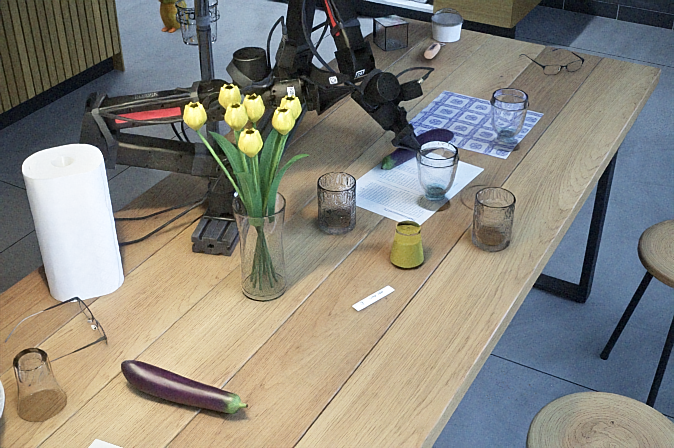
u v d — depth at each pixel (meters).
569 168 2.035
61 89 4.072
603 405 1.811
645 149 3.649
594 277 2.927
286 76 1.671
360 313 1.607
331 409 1.408
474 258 1.745
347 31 1.954
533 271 1.711
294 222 1.855
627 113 2.268
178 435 1.364
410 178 1.999
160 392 1.403
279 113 1.450
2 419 1.391
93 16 4.048
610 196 3.346
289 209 1.897
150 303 1.633
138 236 1.814
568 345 2.648
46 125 3.854
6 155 3.634
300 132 2.187
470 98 2.340
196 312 1.611
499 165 2.049
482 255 1.753
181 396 1.393
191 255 1.759
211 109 1.580
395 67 2.512
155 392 1.406
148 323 1.586
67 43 3.949
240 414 1.400
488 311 1.609
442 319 1.591
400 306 1.623
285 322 1.588
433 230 1.828
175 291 1.663
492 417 2.407
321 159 2.076
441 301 1.634
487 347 1.543
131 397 1.431
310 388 1.448
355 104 2.316
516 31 4.734
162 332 1.566
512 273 1.704
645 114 3.915
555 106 2.303
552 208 1.895
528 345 2.650
